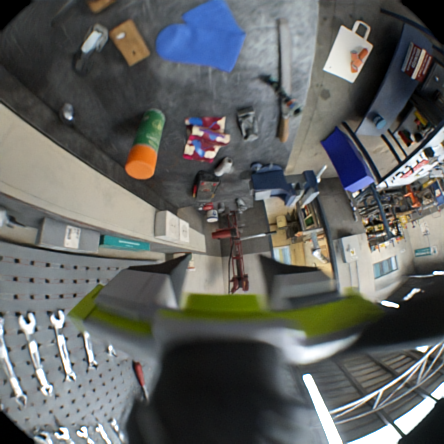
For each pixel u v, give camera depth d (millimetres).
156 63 180
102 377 189
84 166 198
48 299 164
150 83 222
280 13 80
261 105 305
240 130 392
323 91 767
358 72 468
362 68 418
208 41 148
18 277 111
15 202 80
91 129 289
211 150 468
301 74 204
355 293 60
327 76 624
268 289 99
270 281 96
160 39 131
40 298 146
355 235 1701
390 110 547
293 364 1916
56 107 175
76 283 249
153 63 179
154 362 404
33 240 169
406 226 3108
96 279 312
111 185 267
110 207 260
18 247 125
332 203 2040
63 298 201
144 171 263
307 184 544
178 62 188
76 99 187
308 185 537
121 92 222
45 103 145
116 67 161
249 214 2367
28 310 109
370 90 566
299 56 162
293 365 1885
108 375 209
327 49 410
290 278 75
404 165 473
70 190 170
